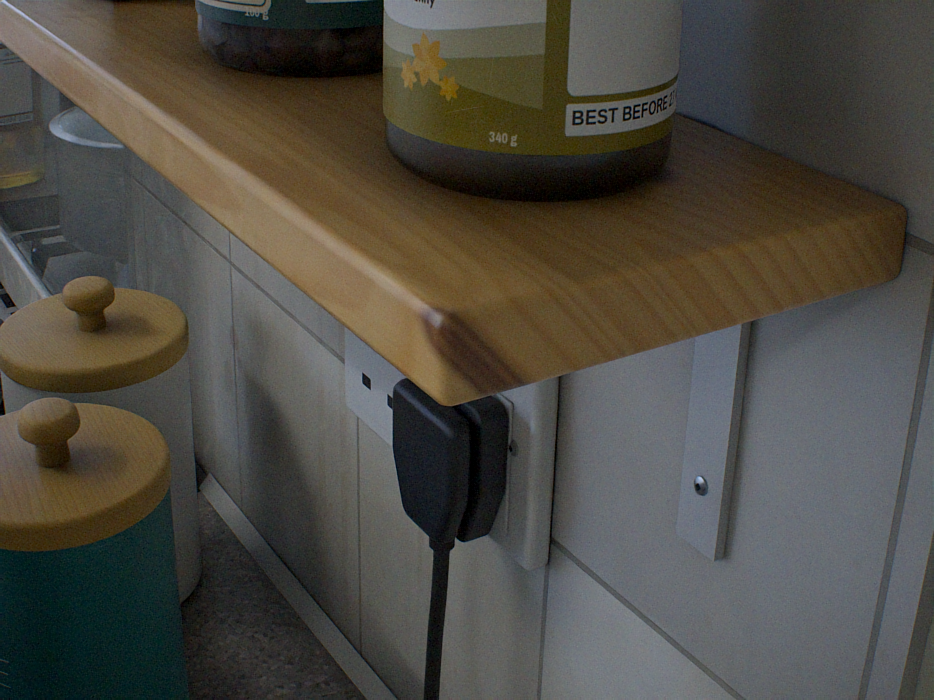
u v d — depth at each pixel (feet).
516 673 1.680
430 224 0.914
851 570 1.124
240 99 1.210
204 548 2.417
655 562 1.377
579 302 0.827
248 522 2.457
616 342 0.857
